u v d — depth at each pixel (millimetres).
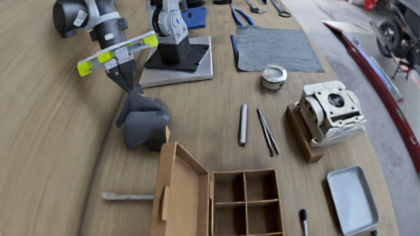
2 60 170
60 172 282
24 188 198
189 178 288
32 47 227
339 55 1932
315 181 315
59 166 282
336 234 249
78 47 346
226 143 393
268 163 353
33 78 234
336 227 256
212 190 298
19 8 185
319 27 2372
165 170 216
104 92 446
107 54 312
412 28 1014
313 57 536
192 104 472
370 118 1360
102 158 403
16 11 180
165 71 543
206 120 436
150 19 451
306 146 333
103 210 325
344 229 249
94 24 290
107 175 374
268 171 312
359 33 1928
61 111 300
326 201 288
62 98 304
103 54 310
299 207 292
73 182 311
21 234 167
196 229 261
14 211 168
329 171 322
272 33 644
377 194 271
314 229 263
